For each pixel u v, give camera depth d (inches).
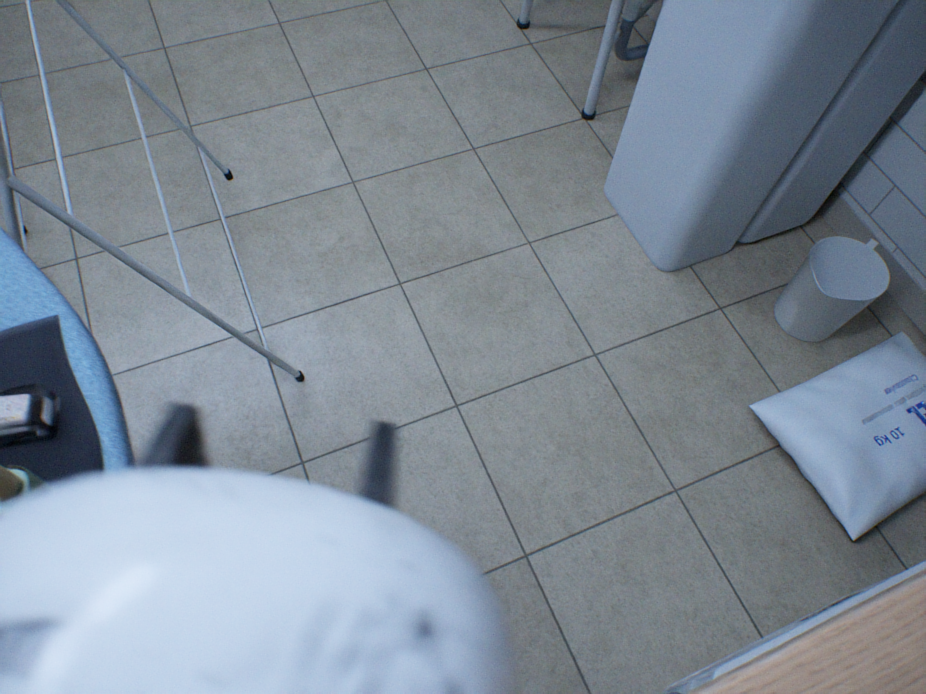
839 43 43.32
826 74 45.70
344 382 55.96
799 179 57.23
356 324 58.73
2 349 17.51
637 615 48.09
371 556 2.92
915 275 60.02
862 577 50.14
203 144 68.17
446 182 67.21
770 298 62.15
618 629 47.58
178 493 2.97
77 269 60.15
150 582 2.56
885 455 50.65
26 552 2.74
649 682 46.02
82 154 66.77
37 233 61.86
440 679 2.69
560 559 49.75
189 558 2.66
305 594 2.65
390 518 3.22
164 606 2.49
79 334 17.98
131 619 2.44
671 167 55.63
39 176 65.15
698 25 47.38
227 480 3.10
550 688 45.55
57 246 61.26
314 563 2.77
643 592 48.88
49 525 2.86
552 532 50.70
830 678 13.99
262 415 54.19
